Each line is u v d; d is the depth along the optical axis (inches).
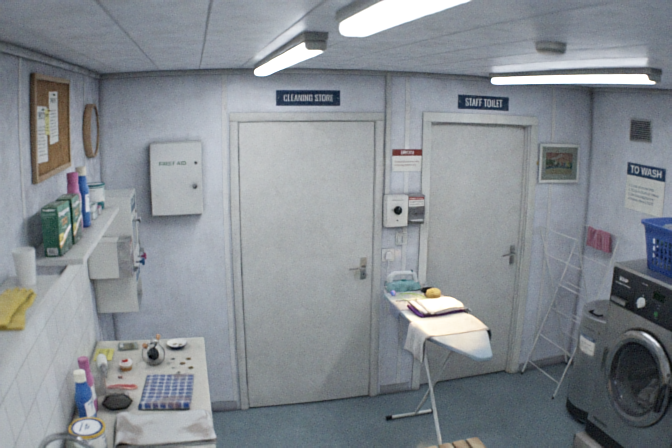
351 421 149.29
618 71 91.62
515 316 172.76
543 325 173.00
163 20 54.64
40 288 55.96
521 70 121.02
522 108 158.60
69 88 91.61
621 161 153.46
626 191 151.87
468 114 154.03
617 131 154.14
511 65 109.39
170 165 131.88
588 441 124.84
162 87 132.54
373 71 144.90
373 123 148.20
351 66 132.49
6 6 37.27
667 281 104.20
